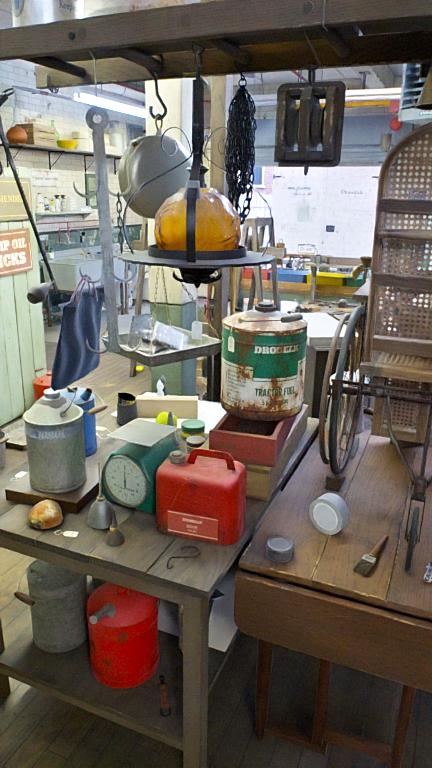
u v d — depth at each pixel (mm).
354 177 9682
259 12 1188
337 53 1467
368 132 8135
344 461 2121
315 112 1231
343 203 9874
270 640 1575
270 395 1912
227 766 1770
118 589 1827
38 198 7093
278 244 4786
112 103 6883
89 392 2066
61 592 1864
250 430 2055
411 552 1451
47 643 1938
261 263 1362
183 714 1615
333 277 5341
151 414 2474
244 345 1879
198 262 1317
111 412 2547
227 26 1222
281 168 10129
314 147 1280
